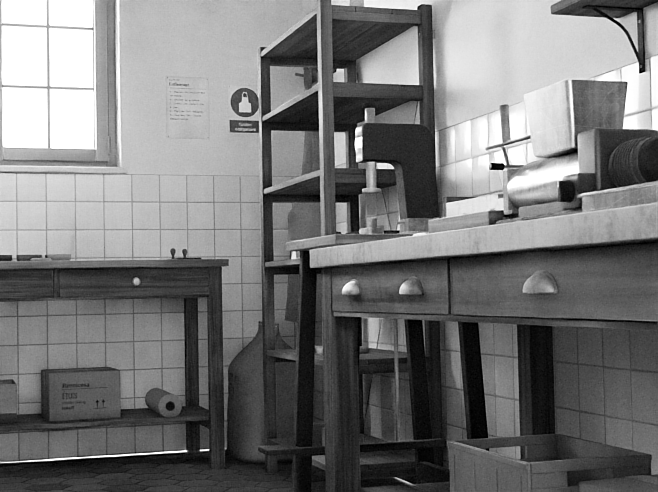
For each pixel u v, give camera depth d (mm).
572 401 3216
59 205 5260
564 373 3257
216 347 4835
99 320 5292
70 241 5268
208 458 5140
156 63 5430
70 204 5276
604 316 1770
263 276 4715
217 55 5523
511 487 2463
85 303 5276
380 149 3599
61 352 5232
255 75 5578
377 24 4209
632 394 2931
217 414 4823
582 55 3152
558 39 3277
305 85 5376
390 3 4530
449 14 3993
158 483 4481
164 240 5403
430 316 2427
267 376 4690
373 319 4736
